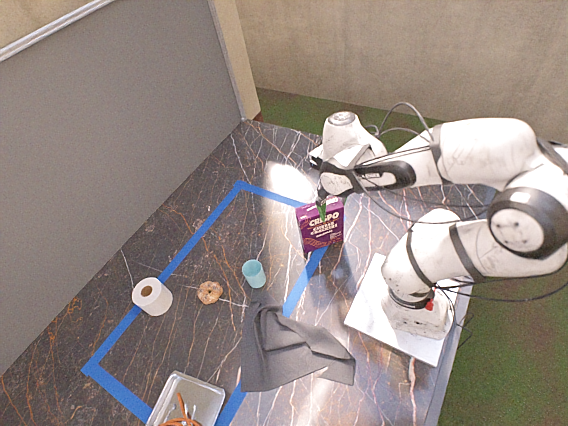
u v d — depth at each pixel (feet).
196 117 4.986
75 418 3.176
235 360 3.322
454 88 8.542
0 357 3.499
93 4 3.154
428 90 8.945
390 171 1.954
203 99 4.991
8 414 3.285
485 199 4.128
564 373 5.081
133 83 3.887
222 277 3.966
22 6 2.842
